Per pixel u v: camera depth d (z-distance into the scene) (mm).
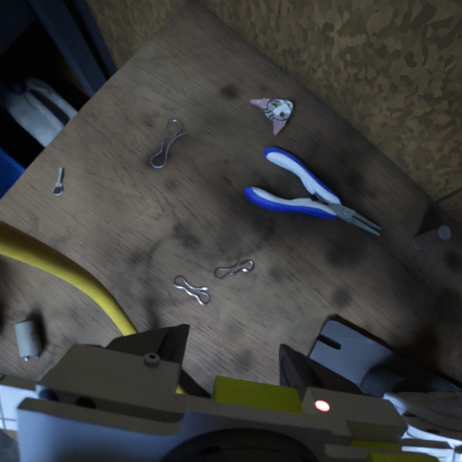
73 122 292
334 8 232
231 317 325
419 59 225
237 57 317
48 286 295
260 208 326
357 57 258
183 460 84
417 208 354
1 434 1085
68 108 711
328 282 339
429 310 359
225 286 323
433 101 249
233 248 323
